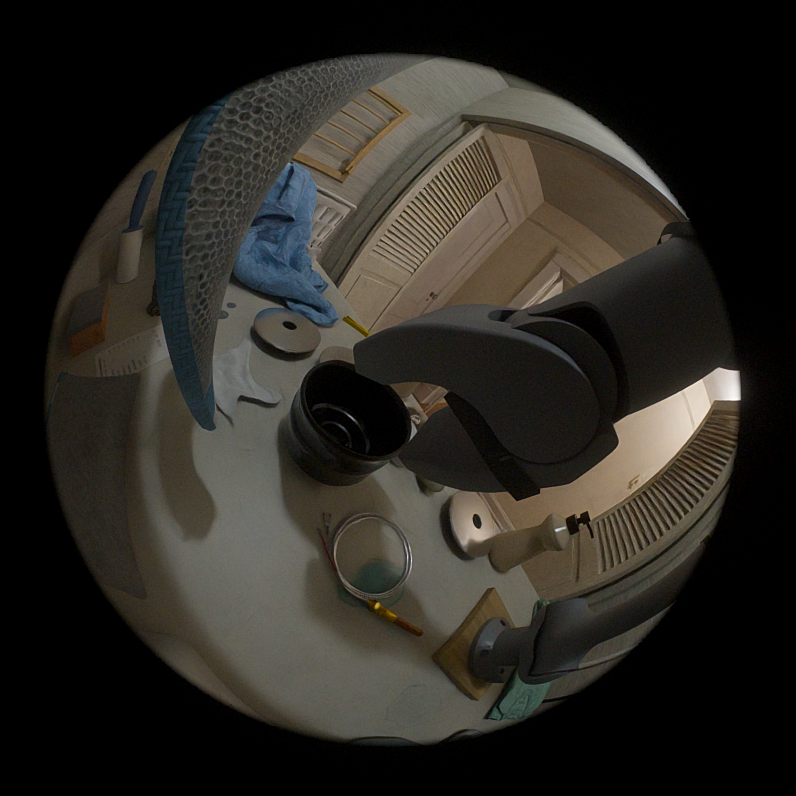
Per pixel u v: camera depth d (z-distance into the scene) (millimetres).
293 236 351
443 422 146
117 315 92
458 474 100
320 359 290
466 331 64
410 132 415
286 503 166
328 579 138
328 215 491
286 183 277
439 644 123
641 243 405
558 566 514
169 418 126
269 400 218
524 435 68
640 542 225
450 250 1434
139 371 113
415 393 2368
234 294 284
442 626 144
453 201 766
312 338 307
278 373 255
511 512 1720
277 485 171
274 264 320
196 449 135
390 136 424
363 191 689
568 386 51
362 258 861
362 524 198
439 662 96
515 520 1686
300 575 127
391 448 214
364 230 835
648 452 808
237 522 125
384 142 453
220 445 155
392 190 679
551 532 202
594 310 51
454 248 1429
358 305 1149
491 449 82
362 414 271
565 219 1026
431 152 508
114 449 55
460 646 116
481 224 1268
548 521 219
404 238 880
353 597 136
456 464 105
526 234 1352
